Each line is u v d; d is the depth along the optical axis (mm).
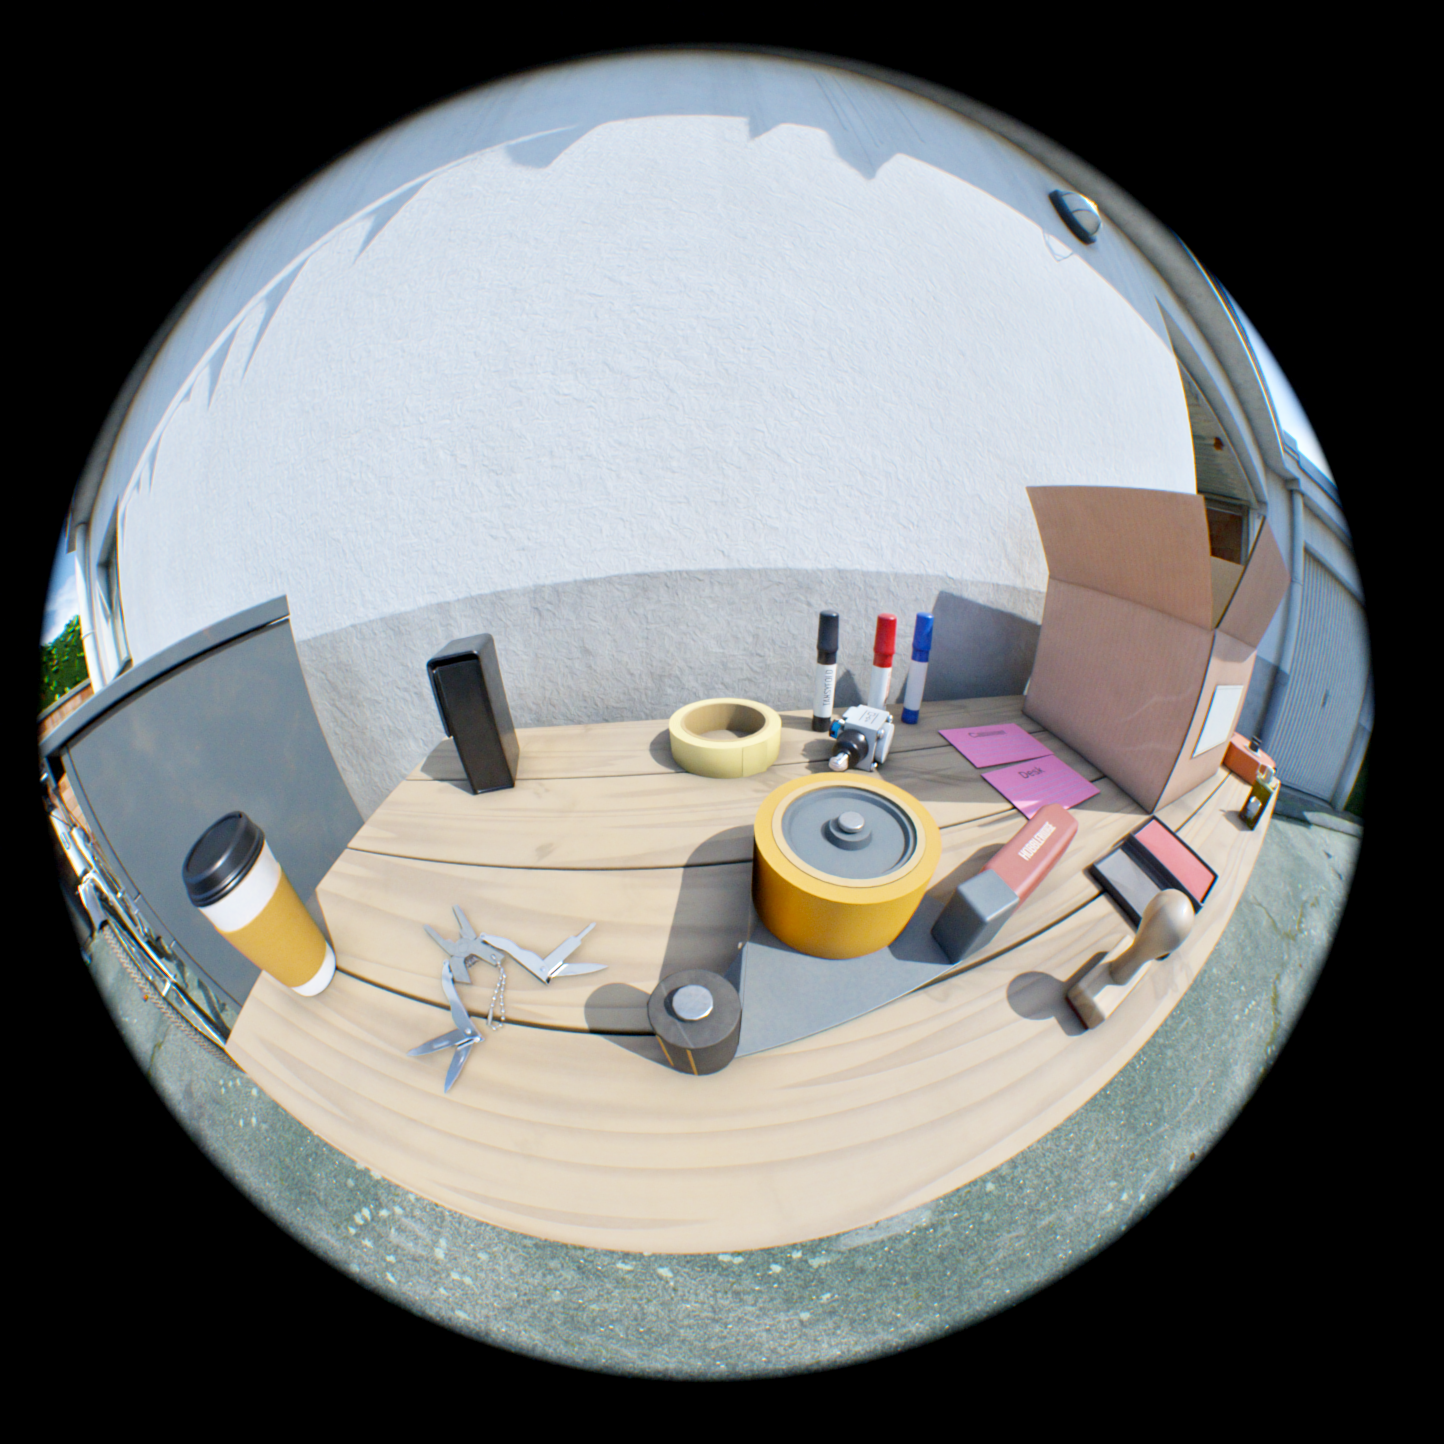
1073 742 304
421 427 282
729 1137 84
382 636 384
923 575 406
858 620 427
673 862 234
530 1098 93
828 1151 73
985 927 125
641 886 216
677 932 185
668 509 363
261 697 227
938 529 382
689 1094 103
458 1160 54
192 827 109
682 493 357
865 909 139
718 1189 62
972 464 343
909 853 161
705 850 244
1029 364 260
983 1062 89
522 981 150
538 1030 126
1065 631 307
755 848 181
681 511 365
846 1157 69
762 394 312
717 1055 97
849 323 267
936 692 476
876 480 357
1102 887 148
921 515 374
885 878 147
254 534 269
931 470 349
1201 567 100
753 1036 126
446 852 232
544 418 305
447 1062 98
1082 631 280
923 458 343
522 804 290
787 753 351
